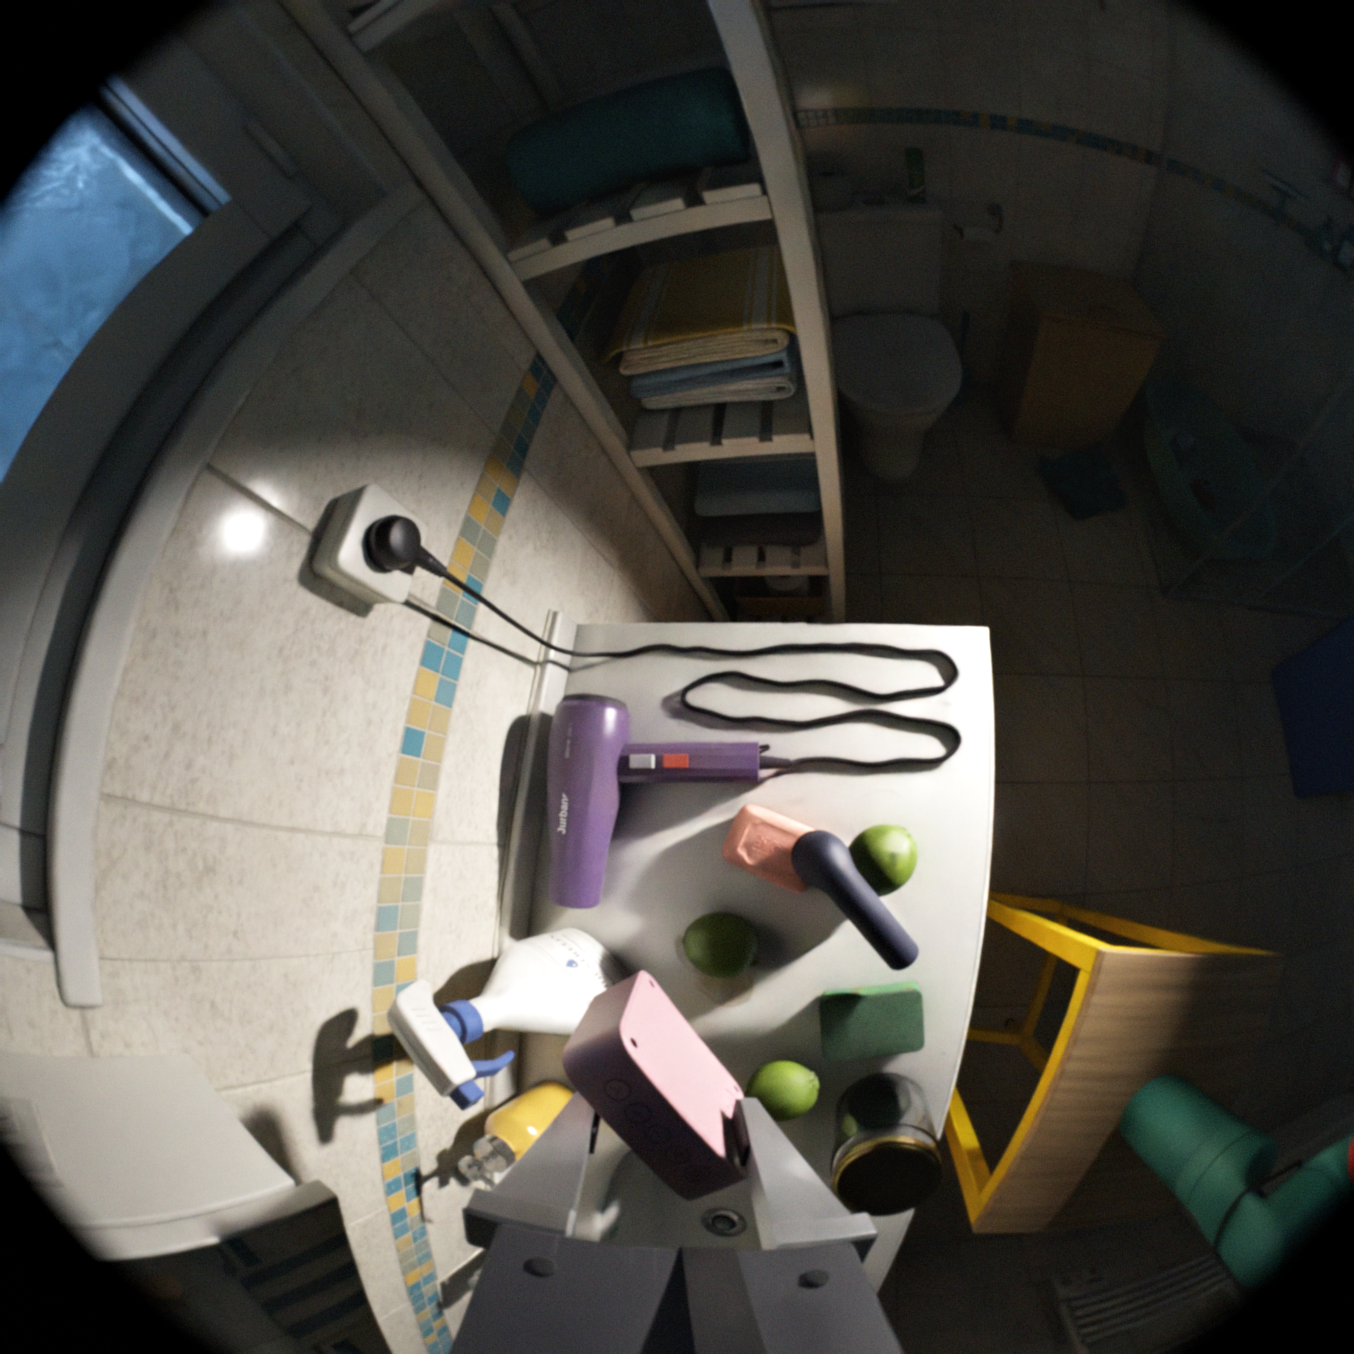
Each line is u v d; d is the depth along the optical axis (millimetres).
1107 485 1210
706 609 1199
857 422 1253
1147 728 1041
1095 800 1043
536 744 531
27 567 92
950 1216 734
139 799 156
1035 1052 720
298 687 273
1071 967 926
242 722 230
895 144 754
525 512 517
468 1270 274
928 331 1098
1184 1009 276
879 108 656
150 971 136
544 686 547
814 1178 105
